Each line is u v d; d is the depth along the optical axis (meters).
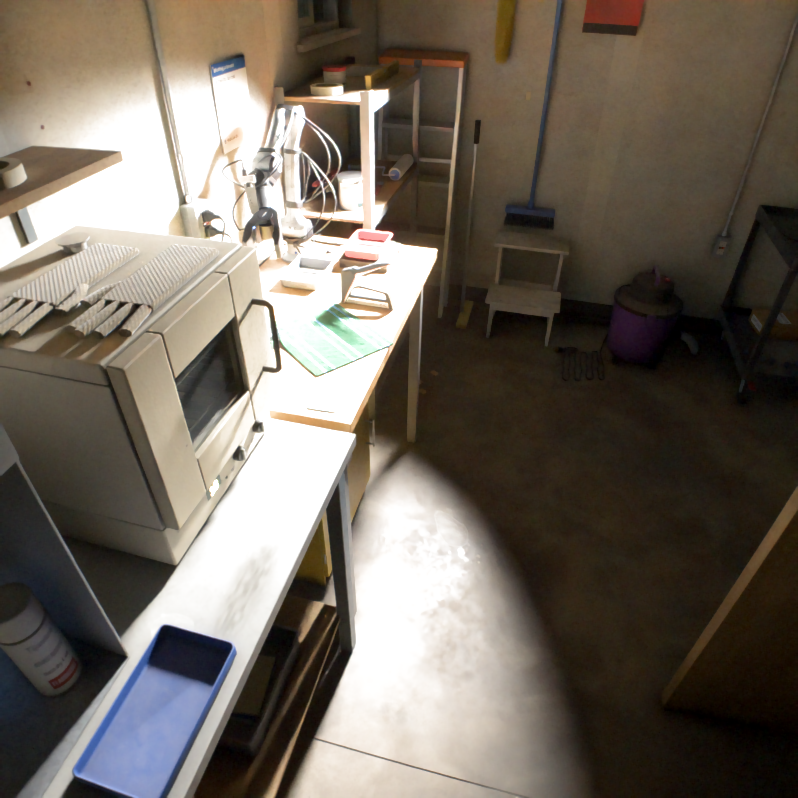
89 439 0.824
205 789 1.321
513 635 1.856
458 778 1.523
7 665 0.846
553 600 1.958
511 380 2.958
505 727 1.629
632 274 3.253
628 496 2.337
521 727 1.629
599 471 2.449
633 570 2.055
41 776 0.729
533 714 1.658
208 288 0.896
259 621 0.921
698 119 2.709
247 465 1.200
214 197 1.678
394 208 3.377
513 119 2.924
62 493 0.938
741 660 1.439
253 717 1.437
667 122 2.752
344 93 1.971
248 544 1.041
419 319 2.182
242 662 0.866
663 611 1.924
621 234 3.135
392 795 1.489
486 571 2.050
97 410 0.778
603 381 2.961
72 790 0.721
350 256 1.924
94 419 0.792
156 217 1.436
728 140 2.728
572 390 2.897
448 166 3.152
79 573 0.729
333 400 1.372
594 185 3.017
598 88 2.741
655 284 2.802
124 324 0.779
